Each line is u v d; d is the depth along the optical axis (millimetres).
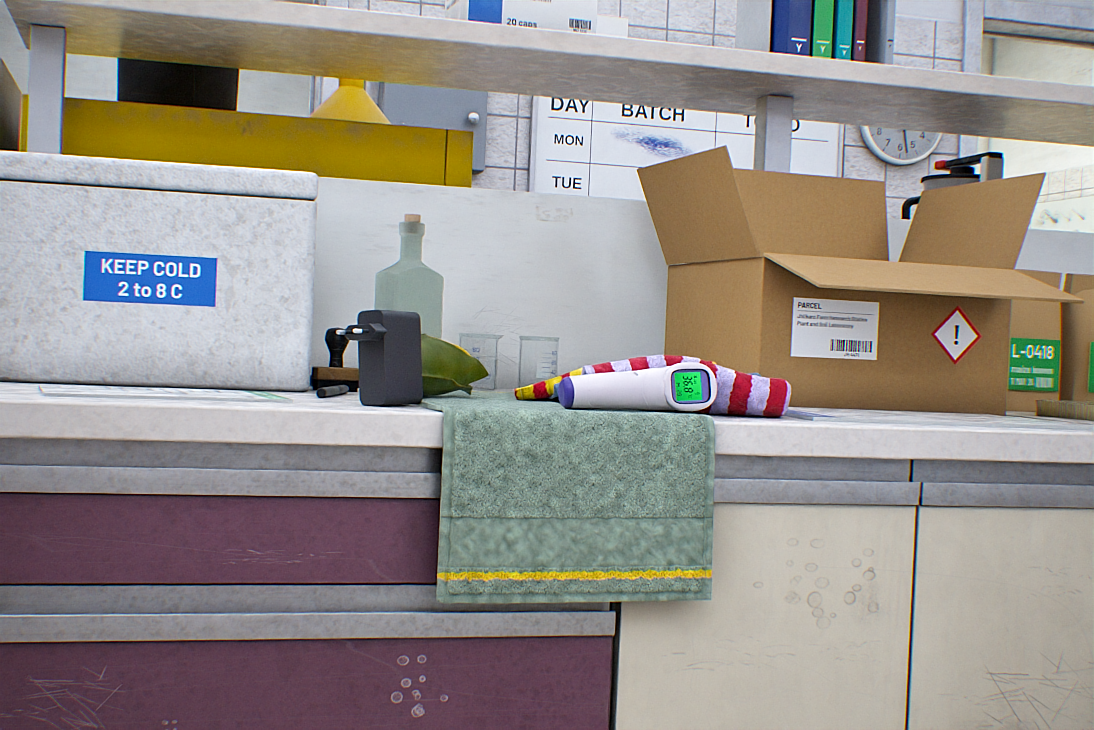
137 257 1451
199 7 1656
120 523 1164
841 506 1333
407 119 4007
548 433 1231
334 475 1205
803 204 1927
